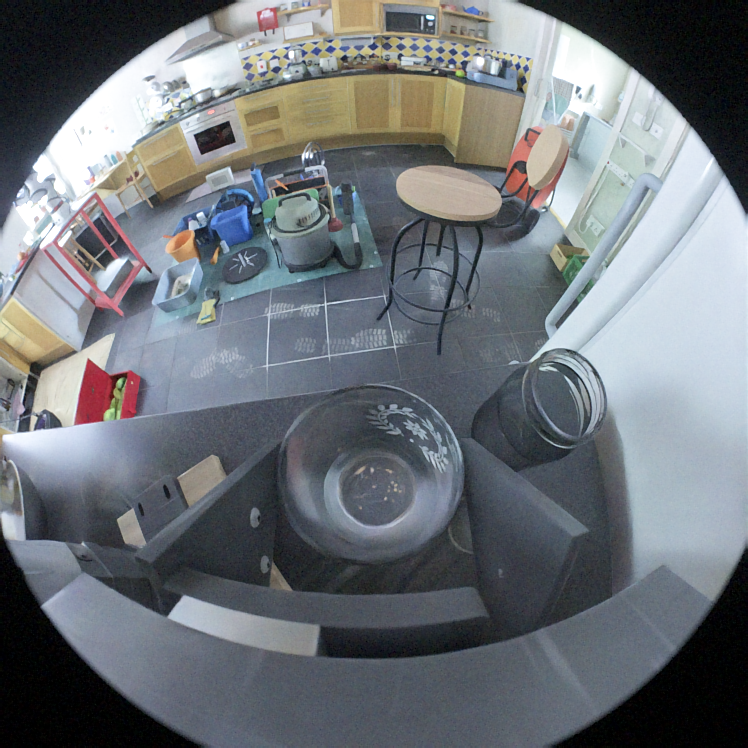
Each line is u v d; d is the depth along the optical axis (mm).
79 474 234
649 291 183
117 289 1419
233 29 816
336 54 1452
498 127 1704
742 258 58
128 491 233
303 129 1949
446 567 213
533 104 1344
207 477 233
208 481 231
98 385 1104
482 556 76
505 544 62
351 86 1573
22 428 1138
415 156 2163
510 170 1383
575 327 327
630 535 215
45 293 956
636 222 1007
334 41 1284
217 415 271
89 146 1186
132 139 1526
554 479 239
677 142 398
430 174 777
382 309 1417
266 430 265
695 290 123
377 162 2099
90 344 1435
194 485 229
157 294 1411
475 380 281
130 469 244
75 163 1233
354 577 212
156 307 1508
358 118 1931
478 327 1372
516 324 1380
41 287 901
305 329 1382
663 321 173
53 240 684
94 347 1406
